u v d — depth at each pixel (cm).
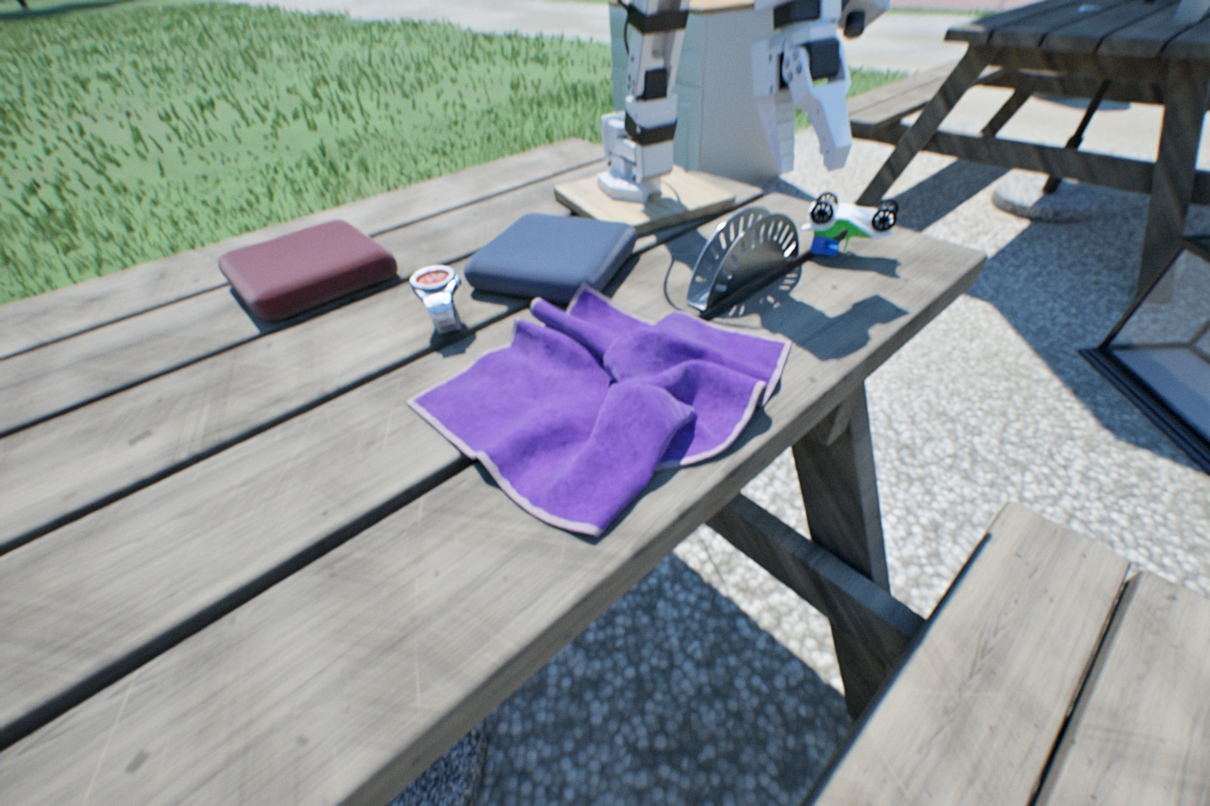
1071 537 62.5
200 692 24.9
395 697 24.3
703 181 68.2
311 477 34.8
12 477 36.1
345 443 37.1
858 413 54.1
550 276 47.7
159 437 38.5
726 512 74.0
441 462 35.4
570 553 29.6
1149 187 165.4
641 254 58.9
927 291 48.7
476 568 29.2
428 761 24.9
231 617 27.7
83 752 23.2
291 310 49.4
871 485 59.2
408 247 61.1
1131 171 166.4
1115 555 60.5
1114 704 49.2
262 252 53.5
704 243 58.3
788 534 69.2
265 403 40.9
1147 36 137.9
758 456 35.5
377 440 37.2
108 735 23.7
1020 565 60.1
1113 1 191.9
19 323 52.0
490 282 50.0
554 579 28.5
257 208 280.2
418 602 27.8
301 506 33.0
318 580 29.1
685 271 53.7
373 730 23.3
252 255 53.1
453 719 24.4
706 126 237.6
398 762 22.9
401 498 33.9
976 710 49.4
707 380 37.8
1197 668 51.2
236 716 24.0
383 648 26.1
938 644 54.0
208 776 22.3
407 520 31.9
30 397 42.8
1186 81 145.8
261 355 45.8
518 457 34.1
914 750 47.2
